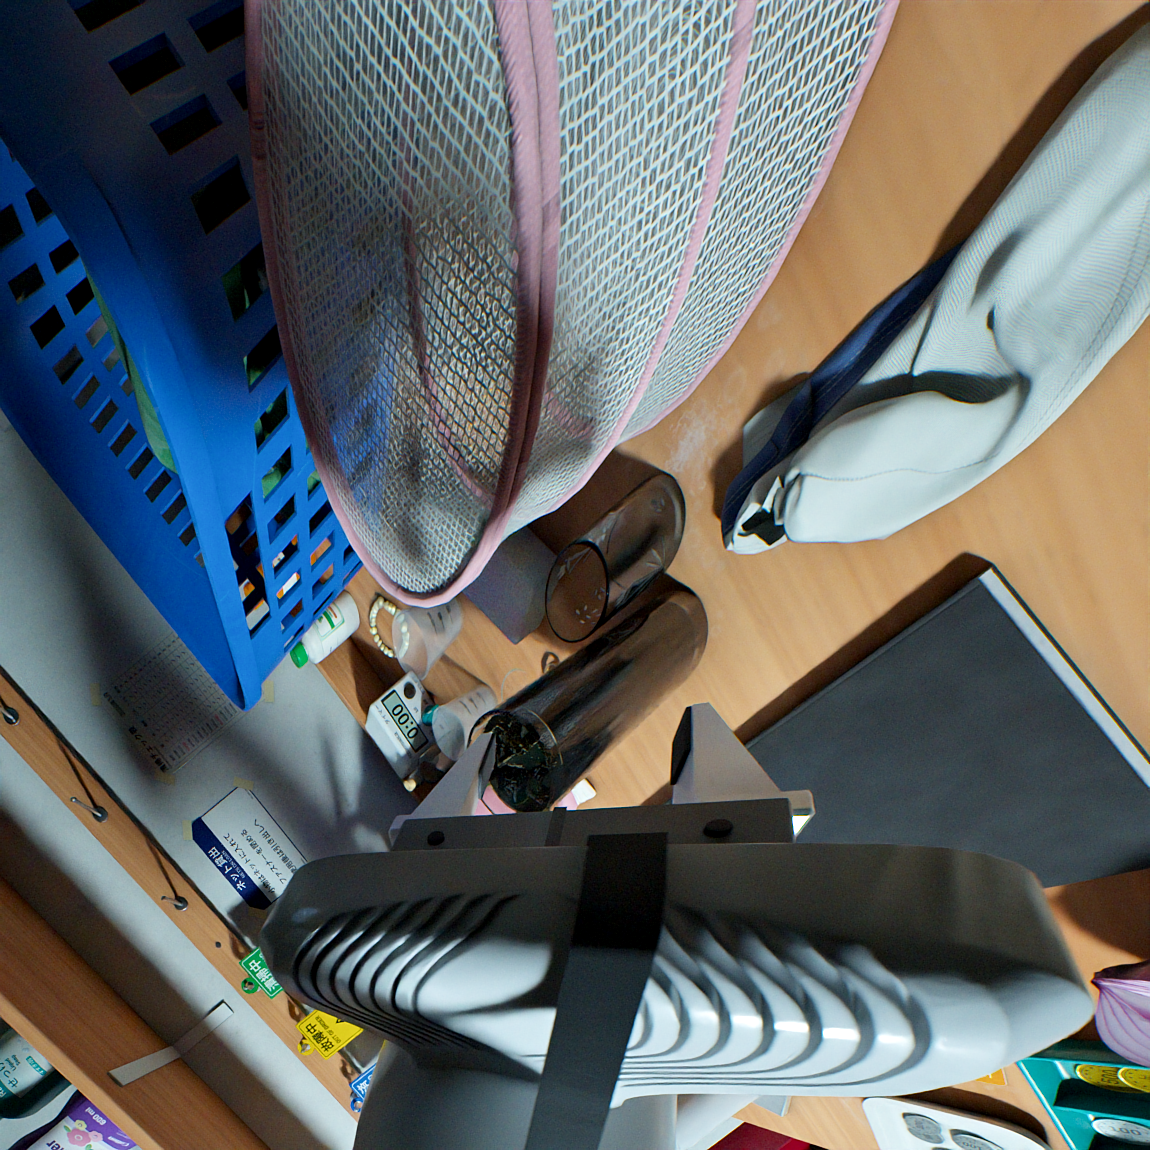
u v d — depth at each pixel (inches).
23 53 6.66
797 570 8.39
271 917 2.48
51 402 15.74
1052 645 6.80
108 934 23.80
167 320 7.77
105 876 23.29
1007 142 4.93
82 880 23.24
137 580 17.08
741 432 7.79
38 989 18.01
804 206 5.93
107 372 15.55
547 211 4.56
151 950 24.12
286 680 22.36
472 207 8.50
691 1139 19.04
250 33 5.23
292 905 2.38
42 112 6.50
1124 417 5.40
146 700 21.99
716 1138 28.94
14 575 20.72
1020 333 5.33
